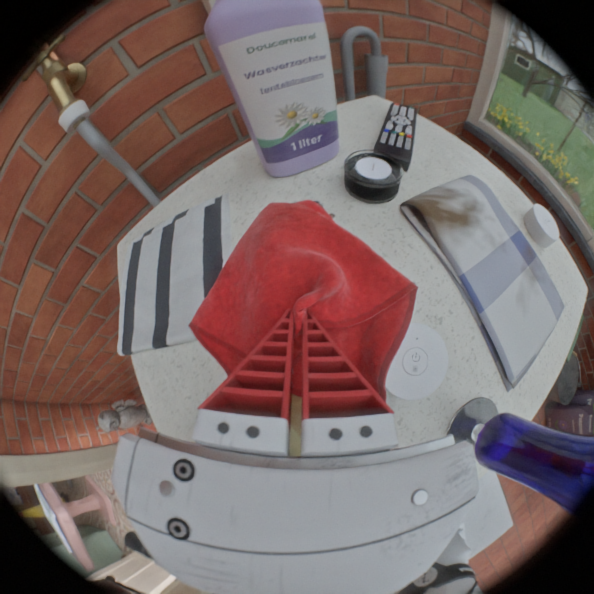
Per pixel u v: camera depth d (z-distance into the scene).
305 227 0.159
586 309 0.322
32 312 0.240
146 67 0.124
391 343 0.130
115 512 0.743
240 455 0.059
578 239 0.296
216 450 0.060
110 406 0.876
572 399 0.348
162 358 0.193
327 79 0.130
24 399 0.310
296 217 0.160
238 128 0.309
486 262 0.149
